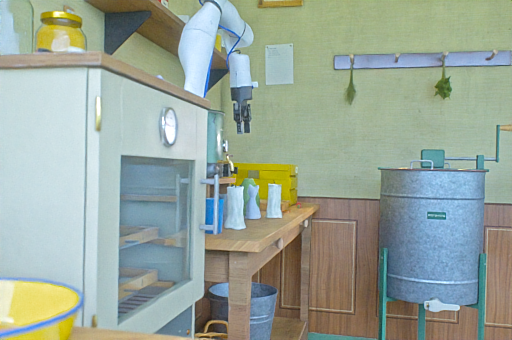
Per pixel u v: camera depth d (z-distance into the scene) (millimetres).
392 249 2068
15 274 691
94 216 662
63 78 672
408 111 2522
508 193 2418
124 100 725
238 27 1624
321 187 2626
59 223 675
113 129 696
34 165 683
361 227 2580
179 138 940
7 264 694
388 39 2542
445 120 2482
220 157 1799
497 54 2412
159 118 848
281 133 2673
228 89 2739
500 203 2427
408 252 2007
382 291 2090
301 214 1871
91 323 658
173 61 2072
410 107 2520
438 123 2490
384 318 2089
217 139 1778
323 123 2621
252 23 2705
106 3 1438
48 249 679
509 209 2418
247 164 2276
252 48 2706
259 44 2697
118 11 1509
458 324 2475
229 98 2738
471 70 2453
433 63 2479
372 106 2563
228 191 1364
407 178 2013
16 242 690
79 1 1397
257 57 2700
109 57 671
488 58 2421
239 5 2721
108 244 691
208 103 1087
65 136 672
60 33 994
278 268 2681
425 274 1972
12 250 692
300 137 2649
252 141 2710
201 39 1318
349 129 2590
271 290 2092
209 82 2353
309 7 2634
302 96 2645
